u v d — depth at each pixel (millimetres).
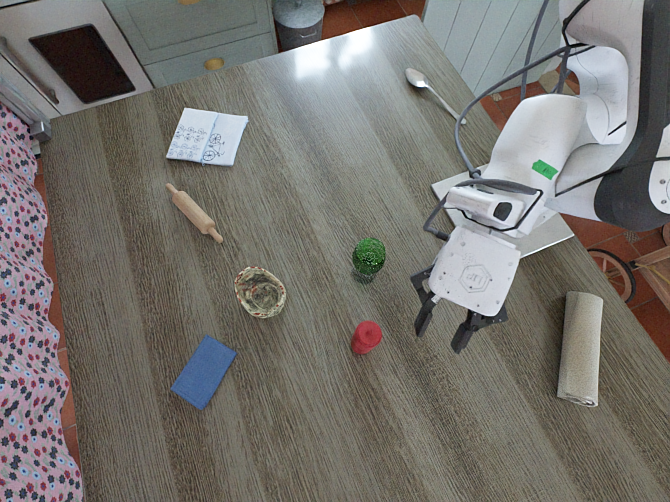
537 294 885
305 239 935
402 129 1071
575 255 924
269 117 1084
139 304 868
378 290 885
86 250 920
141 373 810
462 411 785
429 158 1033
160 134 1058
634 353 834
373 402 790
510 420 779
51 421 747
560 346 838
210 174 1008
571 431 772
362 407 787
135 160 1023
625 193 377
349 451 755
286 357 825
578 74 641
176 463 745
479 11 1459
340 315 862
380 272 903
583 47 572
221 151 1026
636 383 809
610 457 754
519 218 437
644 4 367
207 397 781
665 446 763
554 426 775
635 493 731
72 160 1022
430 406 788
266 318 858
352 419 778
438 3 1356
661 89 361
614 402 794
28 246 873
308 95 1118
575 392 742
